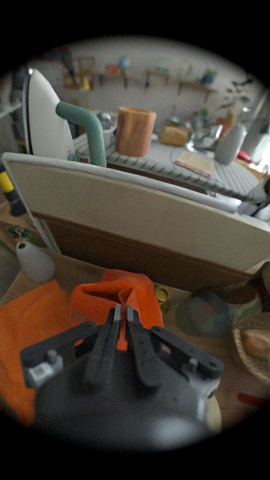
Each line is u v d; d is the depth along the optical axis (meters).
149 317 0.240
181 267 0.343
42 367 0.068
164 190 0.189
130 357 0.079
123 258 0.381
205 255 0.273
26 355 0.067
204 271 0.332
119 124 0.281
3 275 0.381
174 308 0.324
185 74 1.186
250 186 0.341
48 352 0.073
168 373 0.067
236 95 1.189
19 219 0.630
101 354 0.072
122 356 0.079
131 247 0.330
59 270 0.343
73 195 0.237
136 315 0.141
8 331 0.231
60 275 0.336
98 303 0.191
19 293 0.295
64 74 1.376
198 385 0.064
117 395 0.053
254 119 1.158
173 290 0.350
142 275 0.311
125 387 0.058
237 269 0.280
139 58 1.154
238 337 0.229
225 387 0.230
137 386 0.058
